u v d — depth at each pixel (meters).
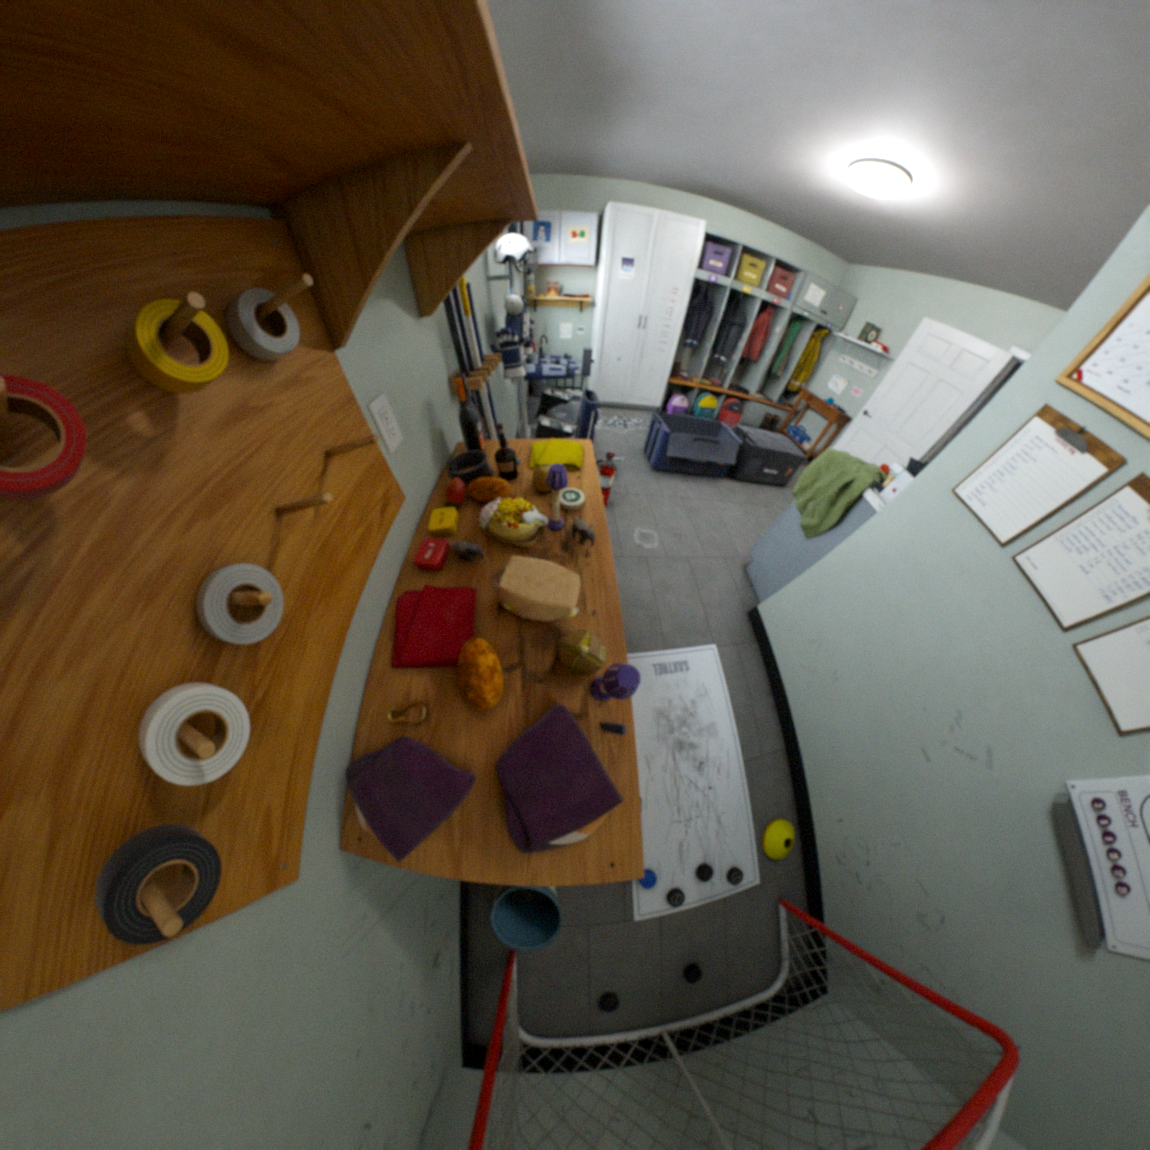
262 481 0.186
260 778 0.145
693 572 1.486
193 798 0.076
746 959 0.349
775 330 1.904
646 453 2.177
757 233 1.266
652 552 1.567
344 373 0.277
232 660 0.150
